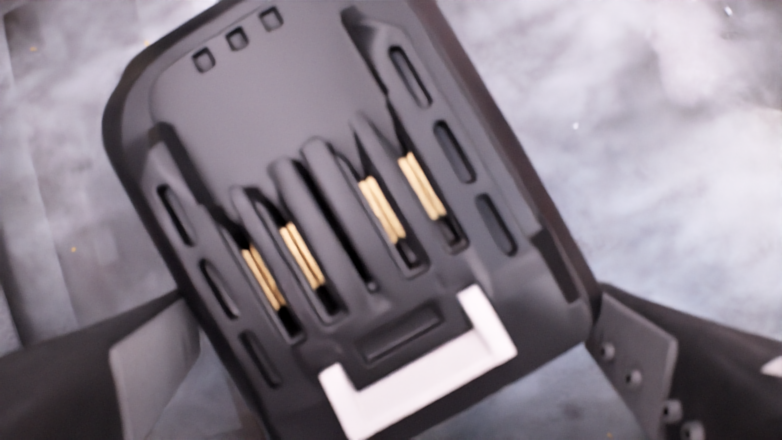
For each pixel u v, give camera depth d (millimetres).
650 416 78
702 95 135
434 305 82
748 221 135
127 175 97
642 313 87
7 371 59
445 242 83
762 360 61
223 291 85
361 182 90
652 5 135
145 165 82
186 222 85
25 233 138
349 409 79
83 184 138
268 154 91
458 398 82
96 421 67
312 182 90
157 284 138
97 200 138
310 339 82
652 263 136
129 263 138
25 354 66
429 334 81
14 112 137
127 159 94
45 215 138
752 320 136
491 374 81
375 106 90
